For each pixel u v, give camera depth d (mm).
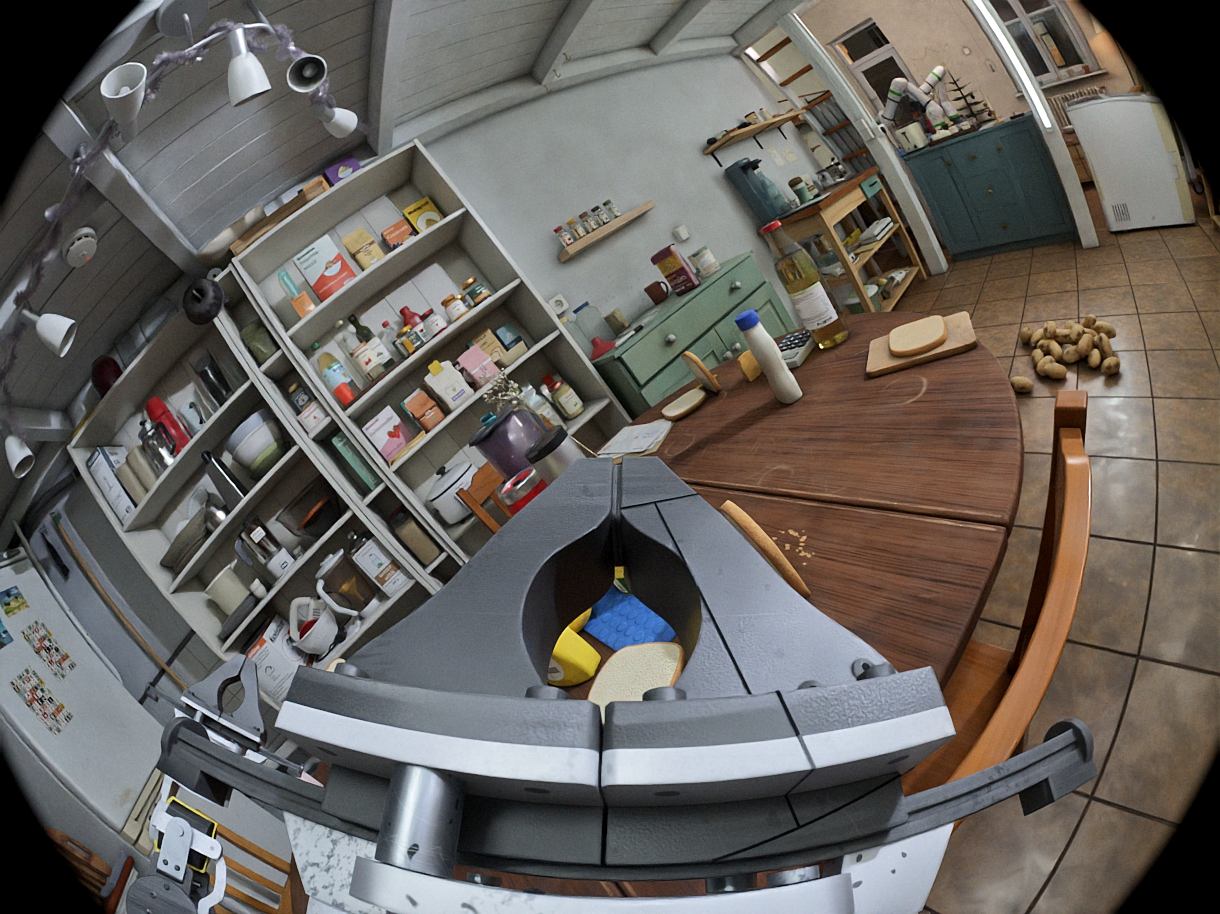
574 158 1895
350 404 1335
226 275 1090
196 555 1104
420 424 1478
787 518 545
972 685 449
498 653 64
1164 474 606
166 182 686
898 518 420
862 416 602
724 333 1778
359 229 1337
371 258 1348
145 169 573
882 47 3514
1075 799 385
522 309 1720
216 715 264
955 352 547
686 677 59
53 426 775
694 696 57
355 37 768
